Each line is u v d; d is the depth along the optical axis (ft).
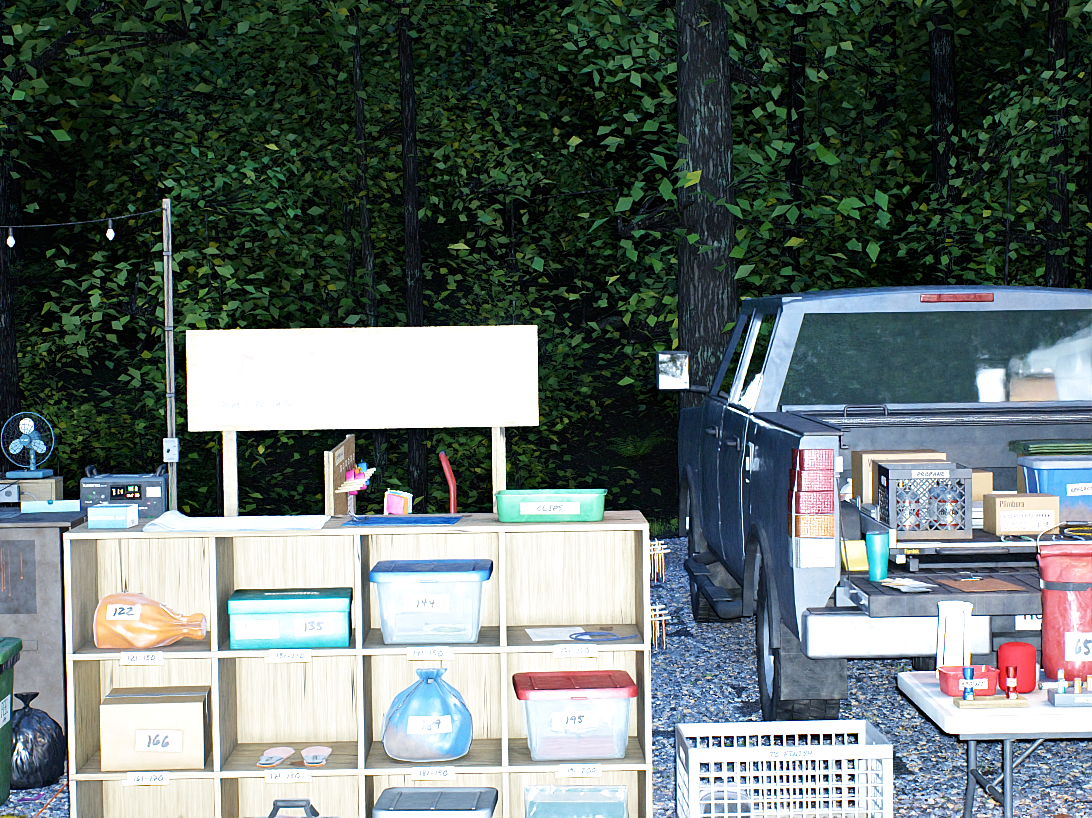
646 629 20.291
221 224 93.901
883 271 113.614
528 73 92.381
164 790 21.626
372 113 92.673
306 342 21.348
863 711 32.953
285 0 82.226
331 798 21.661
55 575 29.217
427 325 112.958
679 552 55.174
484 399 21.404
